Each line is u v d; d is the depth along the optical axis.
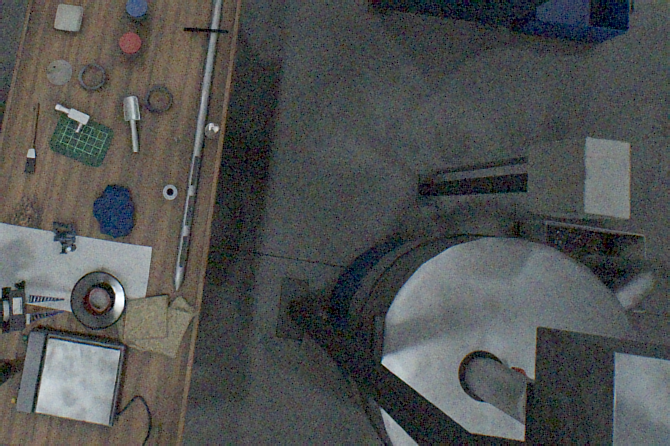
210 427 2.700
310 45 3.071
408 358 1.919
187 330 1.956
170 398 1.913
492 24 2.998
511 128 2.954
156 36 2.173
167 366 1.934
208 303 2.816
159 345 1.932
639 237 2.647
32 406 1.866
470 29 3.068
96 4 2.205
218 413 2.712
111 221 1.993
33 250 2.020
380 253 2.653
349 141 2.962
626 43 3.030
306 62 3.053
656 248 2.813
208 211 2.036
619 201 1.672
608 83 2.989
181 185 2.057
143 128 2.103
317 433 2.683
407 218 2.875
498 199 2.882
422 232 2.859
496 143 2.940
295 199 2.908
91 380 1.872
